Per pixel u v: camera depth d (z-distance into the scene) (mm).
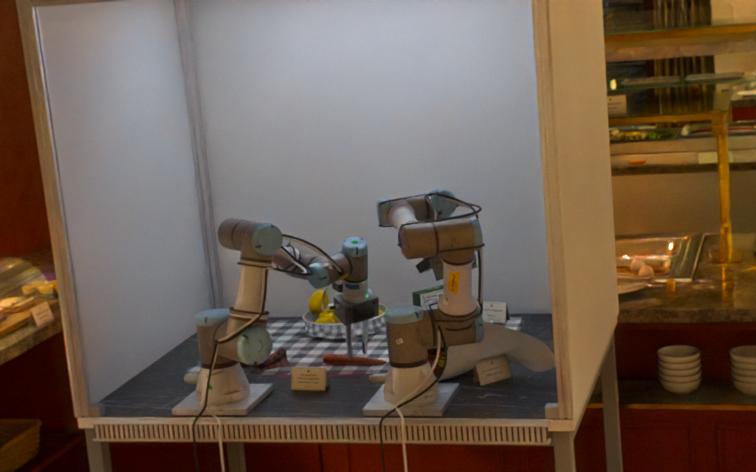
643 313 3872
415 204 3251
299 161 3993
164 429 3269
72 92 3382
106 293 3514
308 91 3940
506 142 3822
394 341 3172
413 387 3170
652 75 8788
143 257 3718
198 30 3988
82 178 3415
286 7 3905
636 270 4335
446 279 3132
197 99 4022
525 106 3787
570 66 3115
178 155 3949
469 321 3173
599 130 3562
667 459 3996
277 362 3638
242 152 4033
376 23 3847
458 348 3346
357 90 3902
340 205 3989
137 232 3688
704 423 3944
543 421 3046
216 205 4090
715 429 3939
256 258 3201
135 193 3684
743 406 3902
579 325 3131
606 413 3864
